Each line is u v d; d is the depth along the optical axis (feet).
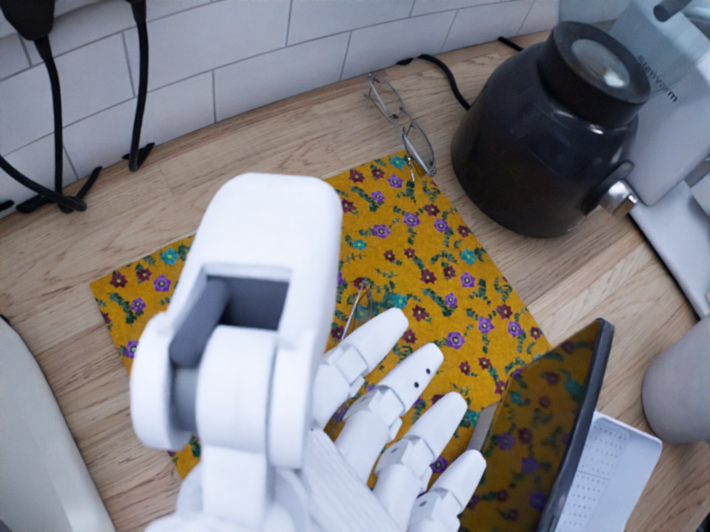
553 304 1.525
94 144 1.325
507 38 2.106
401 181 1.603
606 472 1.001
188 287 0.171
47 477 0.941
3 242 1.272
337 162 1.604
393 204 1.557
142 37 1.016
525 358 1.413
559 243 1.635
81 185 1.402
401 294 1.425
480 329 1.420
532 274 1.558
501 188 1.458
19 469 0.930
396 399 0.549
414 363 0.586
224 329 0.166
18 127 1.082
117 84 1.194
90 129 1.266
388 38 1.683
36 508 0.902
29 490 0.916
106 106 1.235
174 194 1.448
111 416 1.145
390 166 1.620
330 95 1.728
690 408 1.200
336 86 1.754
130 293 1.282
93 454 1.093
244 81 1.488
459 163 1.585
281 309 0.189
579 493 0.974
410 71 1.863
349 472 0.290
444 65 1.874
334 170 1.588
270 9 1.280
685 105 1.367
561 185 1.336
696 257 1.673
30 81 0.996
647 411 1.392
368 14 1.514
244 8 1.226
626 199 1.362
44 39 0.840
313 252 0.194
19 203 1.304
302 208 0.210
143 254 1.349
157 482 1.100
